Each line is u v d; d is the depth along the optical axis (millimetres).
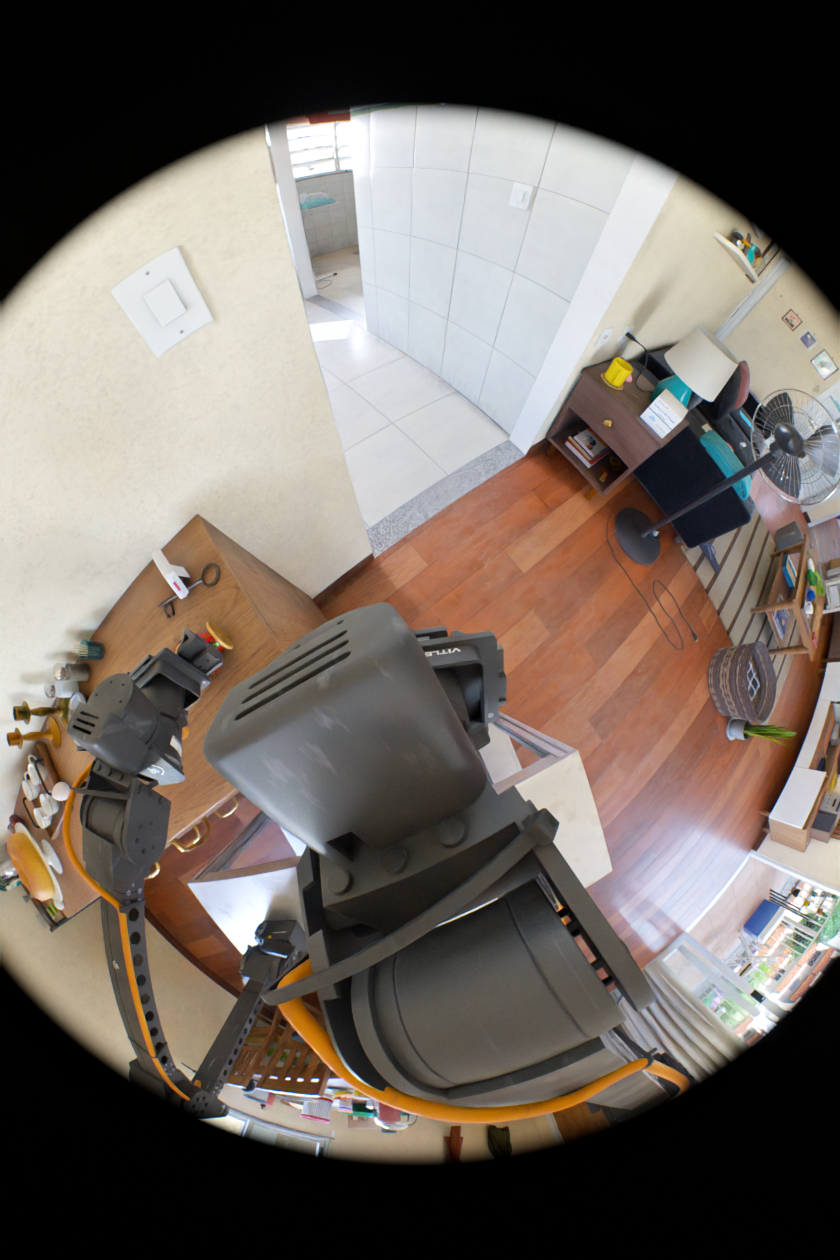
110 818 146
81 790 143
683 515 1163
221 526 510
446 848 65
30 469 130
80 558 286
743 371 796
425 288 886
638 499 1366
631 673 1266
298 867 78
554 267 471
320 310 1469
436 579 1276
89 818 139
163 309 123
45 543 211
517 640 1263
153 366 180
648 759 1228
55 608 288
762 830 1174
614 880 1153
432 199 375
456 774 68
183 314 147
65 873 322
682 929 1092
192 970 865
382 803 65
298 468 534
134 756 176
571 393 968
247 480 465
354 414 1352
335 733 56
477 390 1281
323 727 55
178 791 387
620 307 486
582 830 523
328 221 1201
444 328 1059
